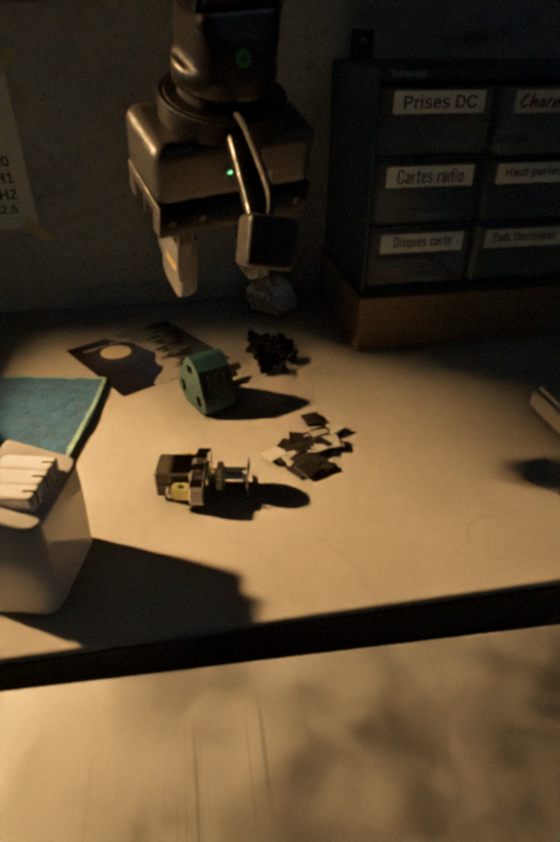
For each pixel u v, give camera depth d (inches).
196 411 20.44
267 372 22.74
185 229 13.94
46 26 22.34
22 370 22.85
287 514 16.15
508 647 12.50
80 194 25.55
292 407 20.66
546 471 17.72
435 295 23.50
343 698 11.55
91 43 22.84
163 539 15.36
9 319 26.79
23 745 10.79
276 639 13.48
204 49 11.37
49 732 10.98
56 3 22.03
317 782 10.27
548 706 11.42
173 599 13.76
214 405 19.93
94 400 20.71
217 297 28.97
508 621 14.62
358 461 18.12
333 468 17.64
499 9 24.57
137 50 23.21
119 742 10.83
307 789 10.17
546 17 25.02
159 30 22.99
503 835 9.60
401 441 18.99
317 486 17.13
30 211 25.48
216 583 14.15
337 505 16.46
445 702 11.48
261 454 18.19
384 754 10.66
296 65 24.39
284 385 21.92
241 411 20.45
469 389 21.70
